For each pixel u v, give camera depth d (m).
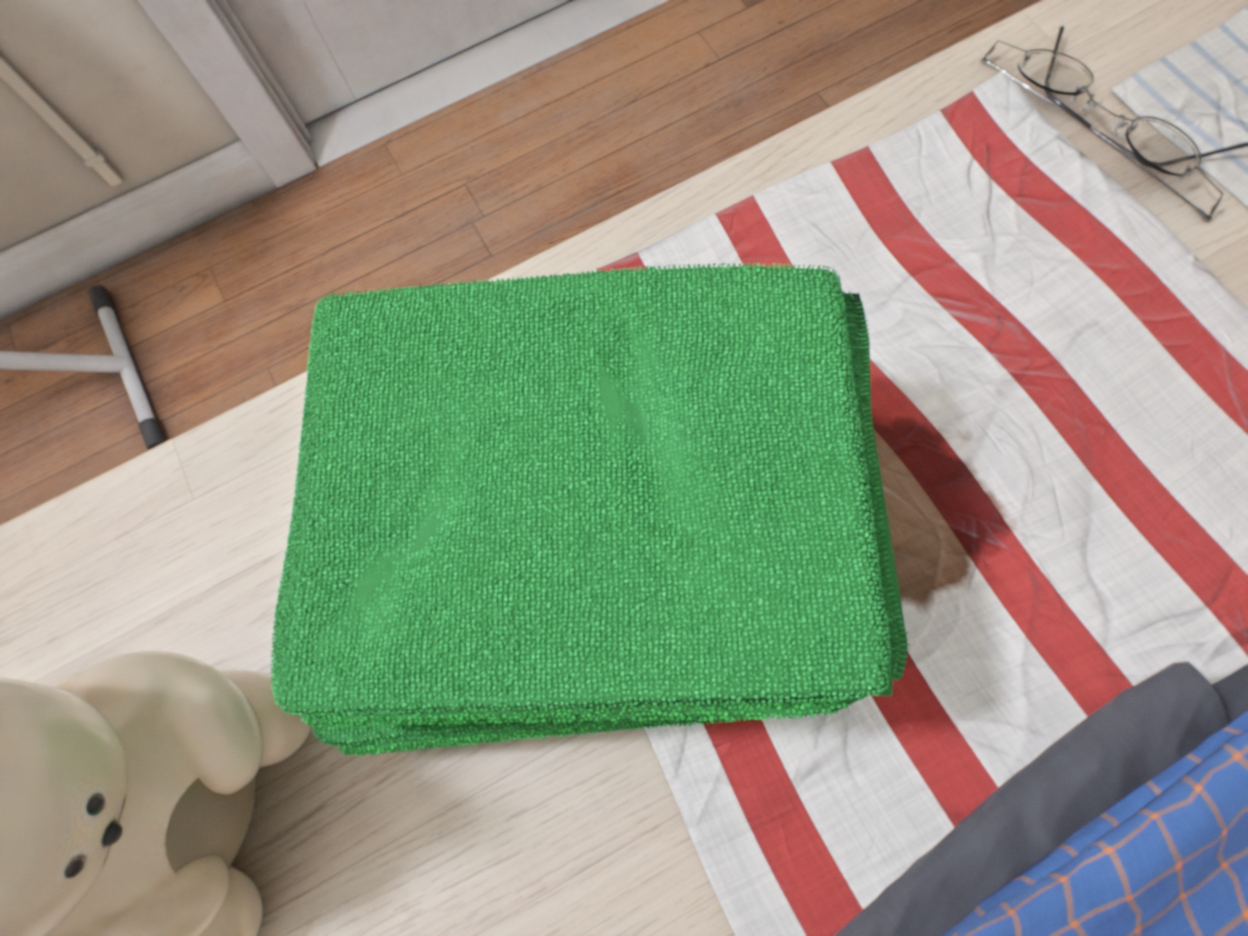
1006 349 0.348
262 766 0.296
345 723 0.236
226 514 0.350
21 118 1.208
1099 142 0.382
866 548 0.223
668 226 0.384
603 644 0.223
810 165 0.390
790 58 1.517
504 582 0.232
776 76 1.505
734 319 0.247
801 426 0.234
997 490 0.327
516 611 0.229
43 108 1.198
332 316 0.267
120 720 0.248
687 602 0.225
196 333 1.404
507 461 0.243
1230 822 0.246
